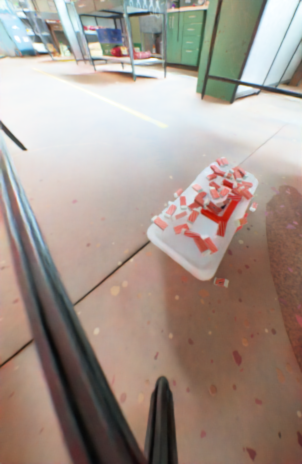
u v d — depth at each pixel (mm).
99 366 131
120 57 2149
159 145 785
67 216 458
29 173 593
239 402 225
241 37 1110
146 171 627
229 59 1255
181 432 205
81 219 452
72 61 3787
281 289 335
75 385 107
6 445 188
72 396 107
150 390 232
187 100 1426
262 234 439
